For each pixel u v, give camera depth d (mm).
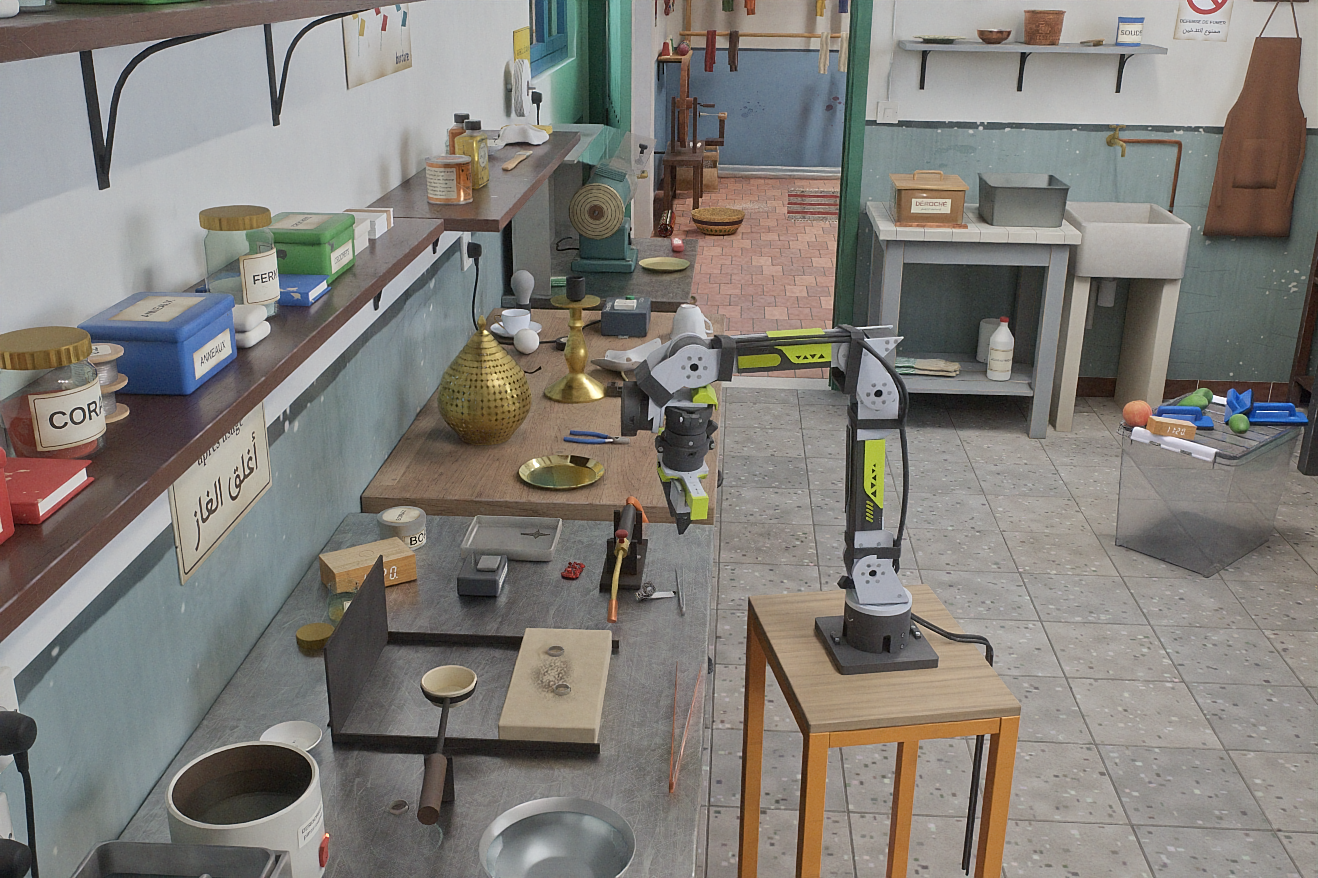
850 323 5375
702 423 1702
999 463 4723
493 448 2404
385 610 1714
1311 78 4952
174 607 1469
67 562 833
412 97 2465
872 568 1786
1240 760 2988
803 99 10774
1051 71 4994
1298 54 4877
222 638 1612
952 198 4725
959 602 3701
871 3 4931
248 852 1033
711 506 2166
